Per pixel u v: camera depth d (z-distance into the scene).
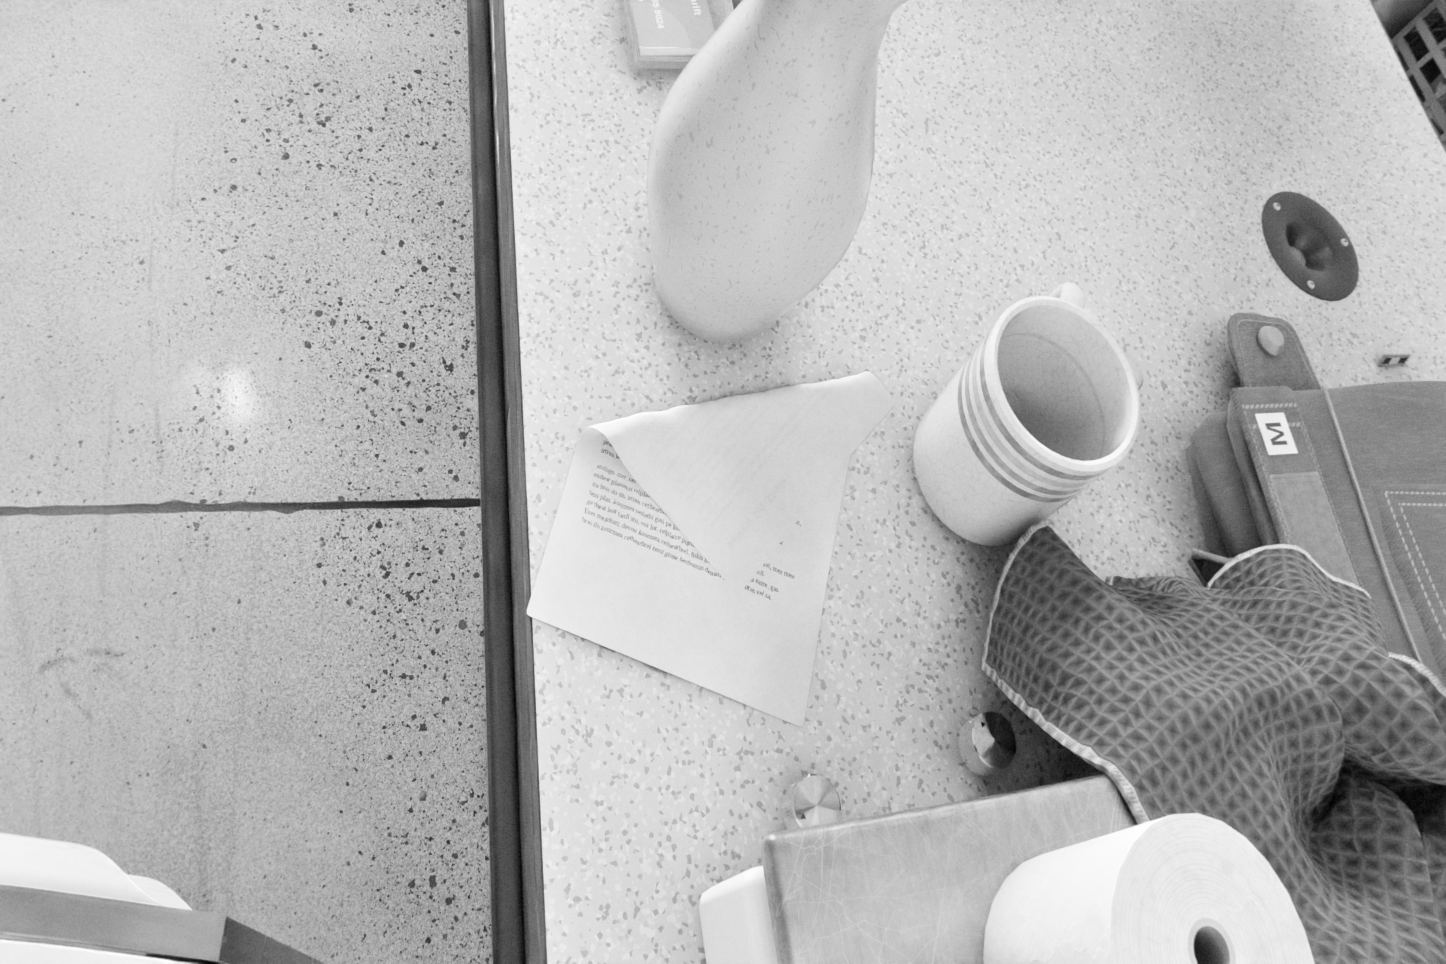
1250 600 0.490
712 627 0.505
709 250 0.482
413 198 1.647
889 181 0.640
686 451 0.536
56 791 1.225
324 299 1.548
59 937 0.445
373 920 1.243
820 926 0.357
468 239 1.638
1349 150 0.746
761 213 0.460
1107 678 0.429
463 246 1.631
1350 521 0.544
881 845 0.371
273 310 1.525
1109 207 0.670
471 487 1.479
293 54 1.709
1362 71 0.784
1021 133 0.679
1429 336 0.686
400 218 1.628
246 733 1.295
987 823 0.382
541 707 0.475
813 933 0.355
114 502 1.372
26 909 0.446
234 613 1.349
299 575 1.384
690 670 0.494
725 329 0.544
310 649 1.350
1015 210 0.652
